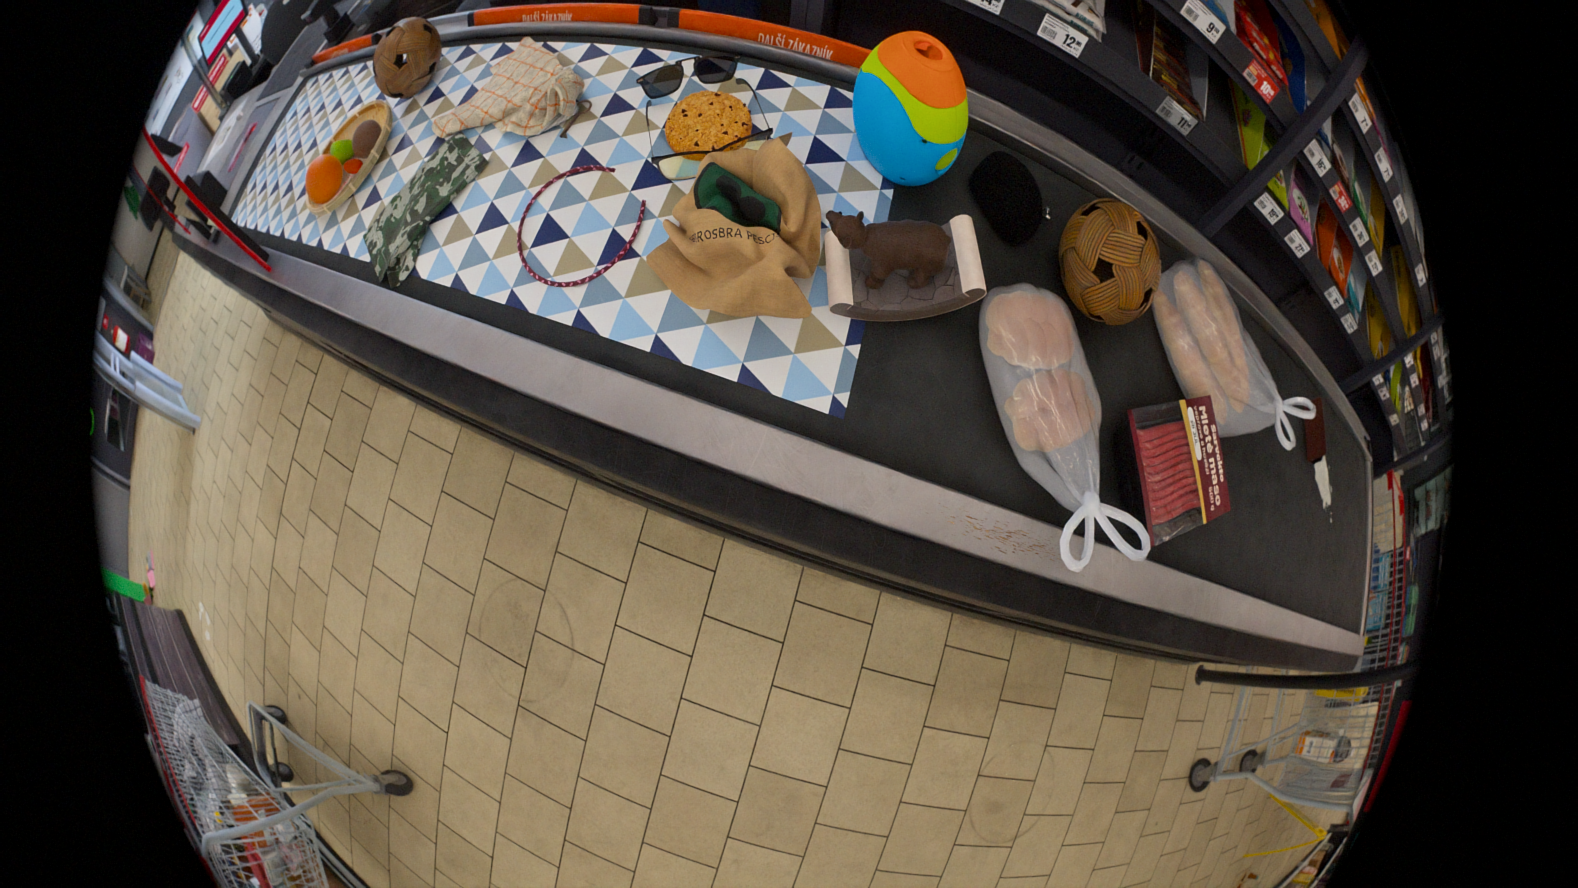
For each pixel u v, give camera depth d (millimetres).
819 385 471
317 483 1194
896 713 1150
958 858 1047
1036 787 1096
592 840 1030
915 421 468
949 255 448
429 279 484
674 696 1141
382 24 1008
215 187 486
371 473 1218
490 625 1150
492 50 582
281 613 1069
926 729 1140
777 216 458
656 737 1113
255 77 830
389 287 482
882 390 474
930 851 1055
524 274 488
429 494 1218
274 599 1075
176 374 1222
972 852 1051
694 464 445
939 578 431
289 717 974
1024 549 424
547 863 997
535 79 518
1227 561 445
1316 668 396
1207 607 412
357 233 500
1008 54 778
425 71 520
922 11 773
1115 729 1132
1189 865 959
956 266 440
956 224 441
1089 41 451
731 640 1180
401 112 555
